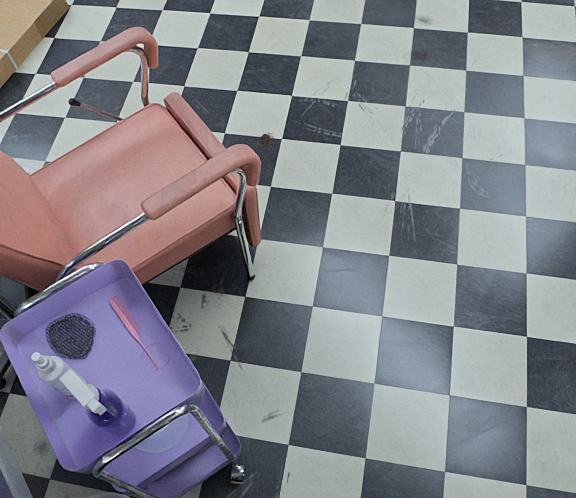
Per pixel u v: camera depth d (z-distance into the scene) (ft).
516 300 6.637
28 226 4.945
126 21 9.323
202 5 9.373
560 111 7.870
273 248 7.175
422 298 6.731
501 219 7.146
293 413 6.216
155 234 5.735
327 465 5.942
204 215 5.799
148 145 6.212
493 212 7.200
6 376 6.629
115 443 3.868
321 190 7.527
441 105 8.055
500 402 6.114
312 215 7.359
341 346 6.528
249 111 8.239
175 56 8.863
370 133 7.907
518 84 8.143
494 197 7.300
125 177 6.061
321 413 6.195
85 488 5.993
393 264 6.961
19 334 4.232
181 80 8.616
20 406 6.452
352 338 6.563
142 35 5.861
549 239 6.972
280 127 8.063
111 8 9.502
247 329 6.701
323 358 6.478
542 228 7.048
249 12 9.215
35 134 8.324
